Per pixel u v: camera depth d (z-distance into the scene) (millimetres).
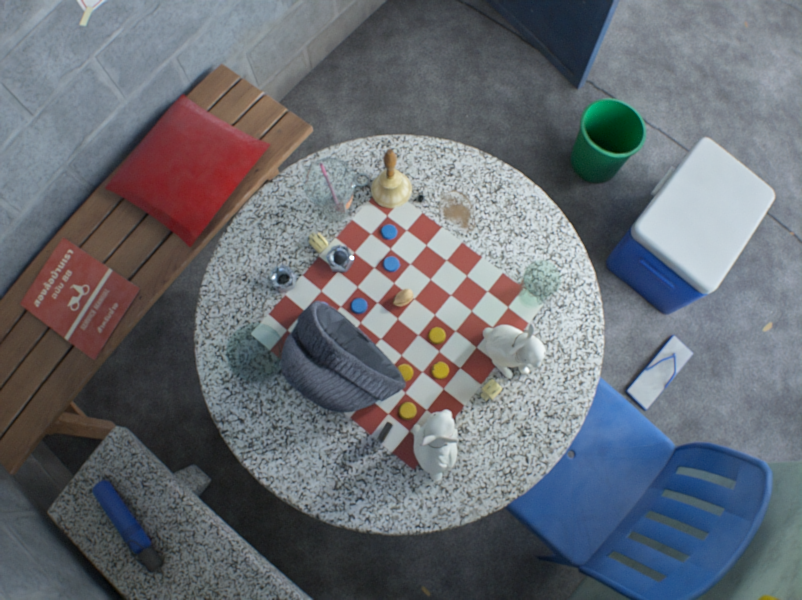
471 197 1244
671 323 1909
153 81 1534
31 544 1248
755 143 2084
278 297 1191
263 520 1760
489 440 1118
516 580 1711
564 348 1162
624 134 1958
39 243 1544
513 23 2180
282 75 2028
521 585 1707
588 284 1195
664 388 1842
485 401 1137
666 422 1827
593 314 1179
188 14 1472
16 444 1386
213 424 1835
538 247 1215
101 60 1331
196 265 1969
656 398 1836
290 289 1190
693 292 1664
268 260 1211
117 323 1462
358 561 1730
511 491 1094
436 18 2221
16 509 1325
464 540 1744
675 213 1659
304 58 2068
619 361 1879
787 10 2263
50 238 1572
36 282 1492
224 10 1578
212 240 1992
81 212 1548
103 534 1341
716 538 1033
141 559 1288
